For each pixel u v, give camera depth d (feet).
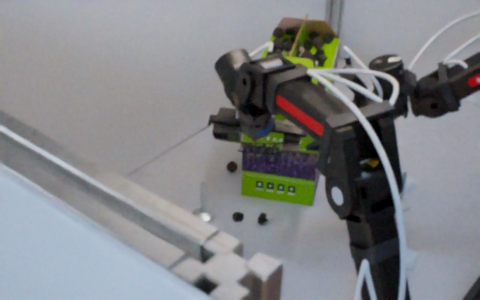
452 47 6.082
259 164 4.805
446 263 4.419
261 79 3.329
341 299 4.143
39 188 1.266
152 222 1.216
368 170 2.915
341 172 2.850
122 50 4.663
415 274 4.331
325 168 2.951
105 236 1.158
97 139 4.777
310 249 4.516
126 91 4.838
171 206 1.229
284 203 4.919
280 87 3.225
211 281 1.083
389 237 2.948
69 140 4.567
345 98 2.953
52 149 1.374
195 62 5.335
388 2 6.301
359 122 2.865
